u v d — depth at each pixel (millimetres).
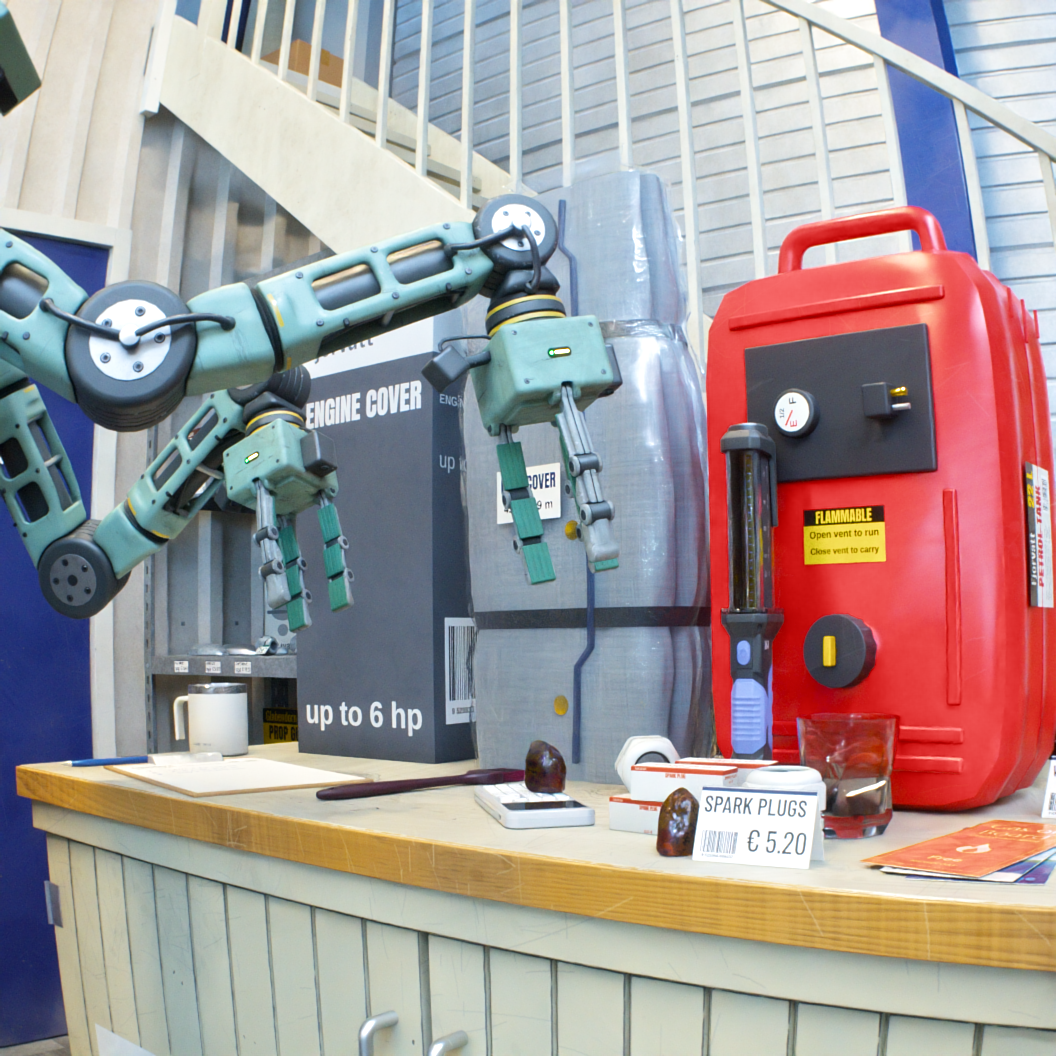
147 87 2917
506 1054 928
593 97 3235
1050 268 2422
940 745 967
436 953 973
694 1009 815
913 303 967
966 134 1562
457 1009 960
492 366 854
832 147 2762
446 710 1506
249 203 3350
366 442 1546
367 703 1552
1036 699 983
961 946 656
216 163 3230
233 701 1573
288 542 1155
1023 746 976
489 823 1010
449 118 3605
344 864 992
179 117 2874
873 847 848
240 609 3392
